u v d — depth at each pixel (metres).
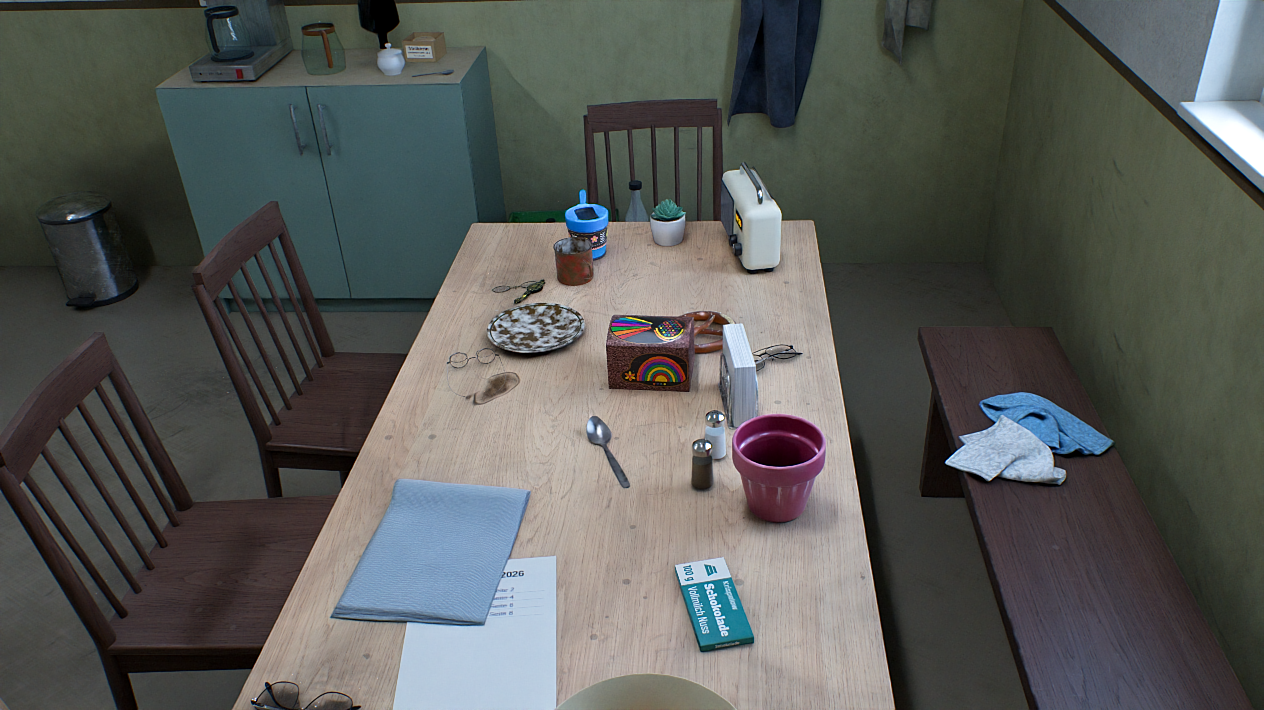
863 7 3.481
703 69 3.631
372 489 1.735
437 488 1.687
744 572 1.530
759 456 1.663
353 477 1.765
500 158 3.867
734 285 2.284
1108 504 2.072
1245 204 1.969
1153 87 2.392
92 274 3.884
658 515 1.646
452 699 1.355
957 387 2.441
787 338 2.084
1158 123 2.362
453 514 1.656
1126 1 2.558
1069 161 2.962
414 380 2.015
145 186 4.047
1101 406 2.702
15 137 3.982
